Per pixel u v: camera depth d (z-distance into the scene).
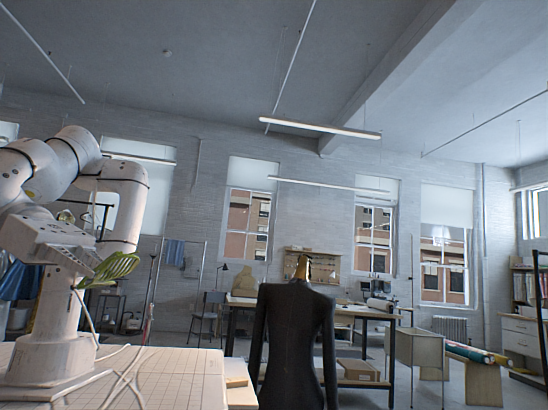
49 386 0.664
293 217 7.085
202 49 4.818
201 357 1.011
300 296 1.846
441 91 5.305
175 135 6.907
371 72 4.982
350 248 7.206
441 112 5.934
